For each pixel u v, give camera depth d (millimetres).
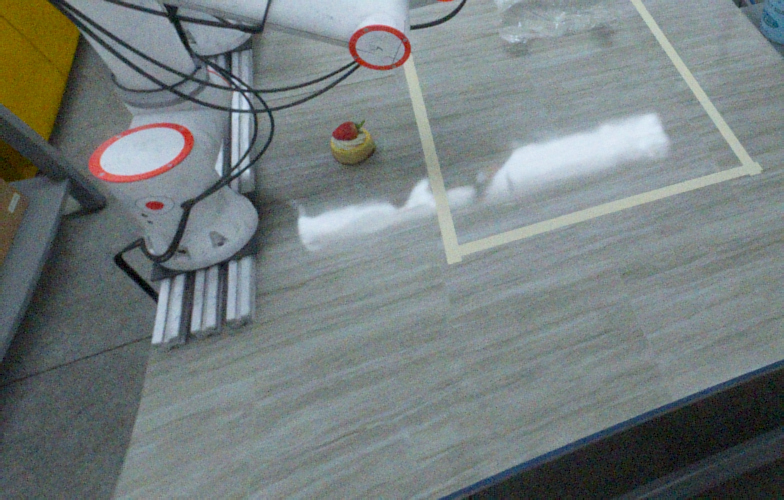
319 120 1401
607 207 1254
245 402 996
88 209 2235
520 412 987
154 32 1000
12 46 2328
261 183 1279
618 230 1217
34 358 1921
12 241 1982
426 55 1560
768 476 1707
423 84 1488
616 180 1302
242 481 928
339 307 1100
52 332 1966
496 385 1014
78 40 2784
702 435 1768
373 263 1159
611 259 1173
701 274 1157
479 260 1166
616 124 1413
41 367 1903
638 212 1248
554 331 1076
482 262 1164
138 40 989
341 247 1181
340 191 1269
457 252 1177
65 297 2035
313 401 996
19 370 1903
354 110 1424
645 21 1678
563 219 1232
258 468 938
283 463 941
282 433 967
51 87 2430
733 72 1544
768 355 1058
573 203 1259
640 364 1041
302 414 984
